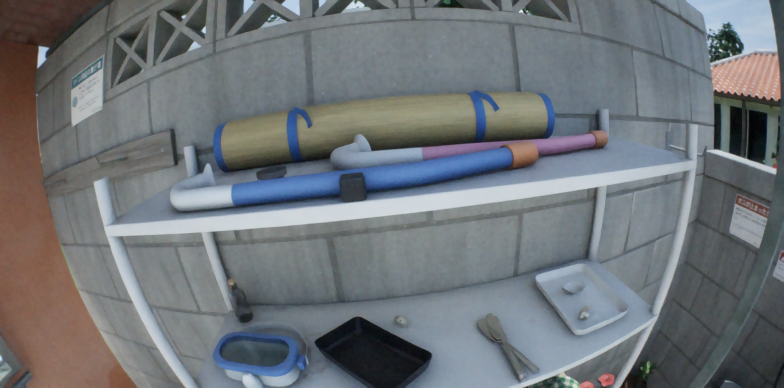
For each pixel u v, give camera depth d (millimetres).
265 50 508
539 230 659
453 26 531
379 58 536
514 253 667
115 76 474
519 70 564
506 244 658
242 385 385
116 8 383
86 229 535
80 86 424
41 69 338
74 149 469
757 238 387
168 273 600
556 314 514
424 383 409
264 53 509
